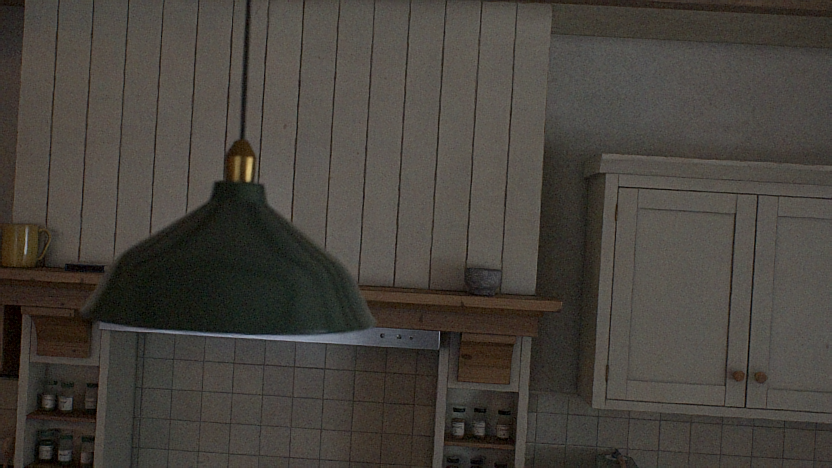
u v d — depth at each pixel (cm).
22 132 292.4
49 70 292.1
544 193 331.8
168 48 291.1
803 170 293.4
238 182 113.7
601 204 302.4
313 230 289.9
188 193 291.0
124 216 291.5
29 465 309.0
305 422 333.2
